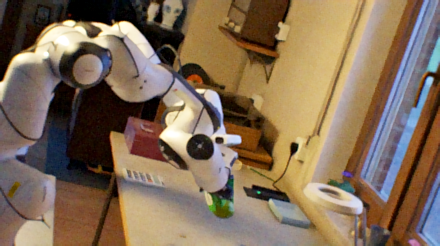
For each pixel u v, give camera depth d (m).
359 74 3.069
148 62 1.846
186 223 2.558
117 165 2.919
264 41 4.035
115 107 4.913
